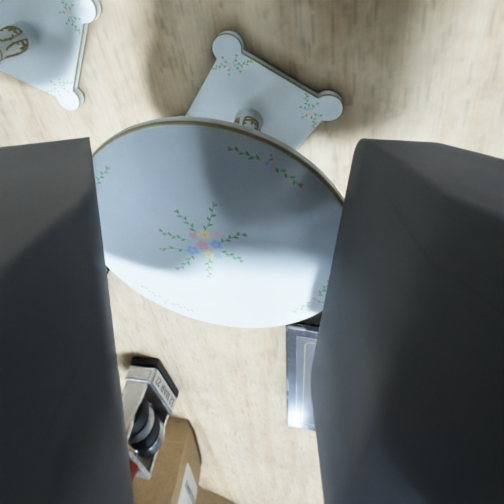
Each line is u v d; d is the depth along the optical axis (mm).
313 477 317
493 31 107
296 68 126
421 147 50
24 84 157
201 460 357
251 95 130
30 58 143
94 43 139
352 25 115
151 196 83
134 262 98
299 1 115
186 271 95
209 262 91
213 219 83
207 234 86
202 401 286
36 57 142
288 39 122
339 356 61
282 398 254
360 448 50
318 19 116
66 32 133
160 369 263
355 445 52
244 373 248
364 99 127
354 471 52
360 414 51
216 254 89
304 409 222
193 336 237
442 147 51
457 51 112
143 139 75
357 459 51
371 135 134
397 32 113
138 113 151
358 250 55
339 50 120
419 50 114
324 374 70
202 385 271
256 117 131
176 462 287
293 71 127
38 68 145
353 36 117
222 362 246
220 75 129
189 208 82
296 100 128
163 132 73
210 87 132
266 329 214
